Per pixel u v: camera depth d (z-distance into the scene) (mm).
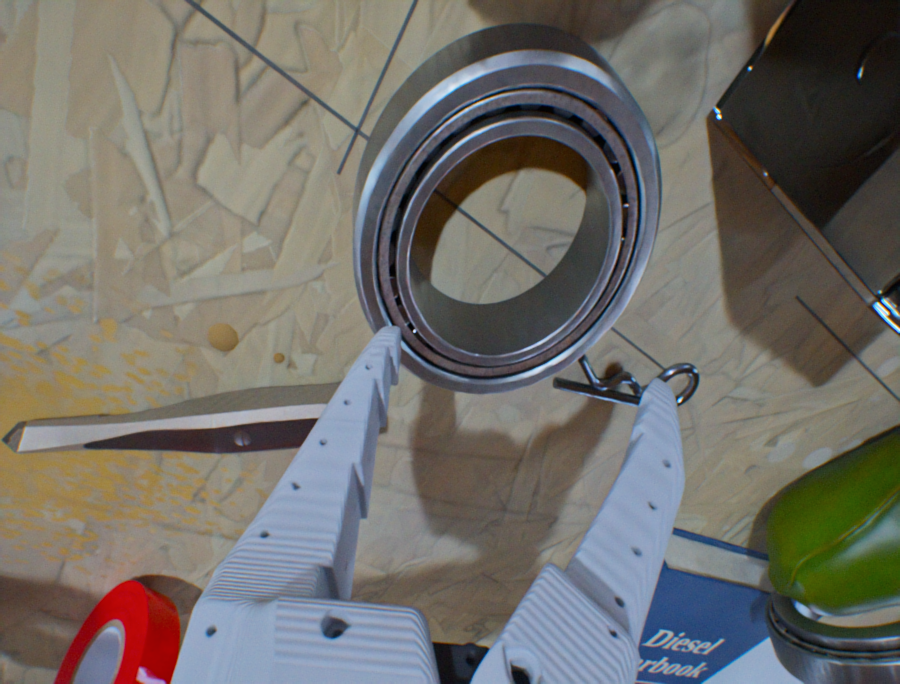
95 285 180
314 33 147
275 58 149
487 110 142
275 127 159
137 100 149
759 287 226
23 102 146
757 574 355
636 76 166
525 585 345
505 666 76
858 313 244
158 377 206
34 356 192
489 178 179
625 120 147
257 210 173
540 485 284
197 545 271
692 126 179
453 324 193
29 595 273
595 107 147
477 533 302
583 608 83
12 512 237
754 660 450
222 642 83
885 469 280
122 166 159
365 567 305
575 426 260
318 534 100
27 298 179
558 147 176
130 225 170
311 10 143
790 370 260
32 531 246
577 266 191
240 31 144
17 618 283
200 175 164
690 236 205
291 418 208
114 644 272
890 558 272
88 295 182
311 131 162
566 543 322
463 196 181
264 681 74
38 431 201
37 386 199
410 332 181
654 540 103
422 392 232
